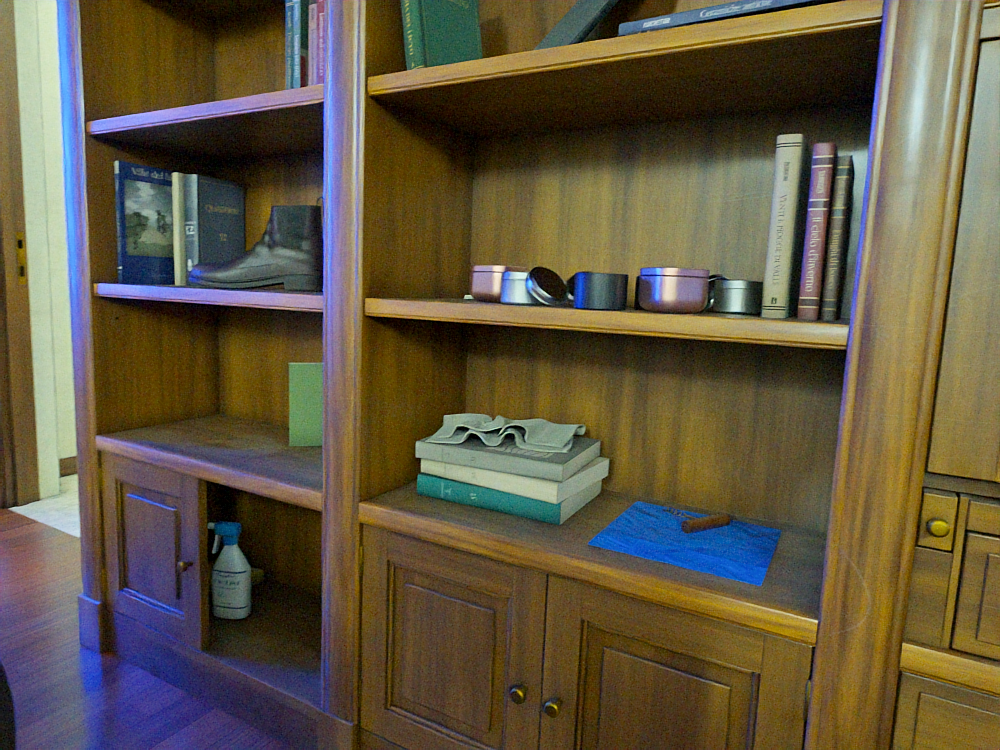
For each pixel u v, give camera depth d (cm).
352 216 108.2
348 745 119.2
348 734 118.9
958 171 67.7
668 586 87.3
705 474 117.2
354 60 105.0
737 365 112.8
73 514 250.5
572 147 124.0
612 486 126.3
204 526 139.7
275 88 160.7
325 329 113.7
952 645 72.7
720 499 116.3
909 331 70.8
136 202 154.8
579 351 127.2
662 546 99.1
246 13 163.3
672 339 118.0
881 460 73.2
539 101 105.5
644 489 123.2
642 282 92.6
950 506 71.5
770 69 86.5
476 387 139.7
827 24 73.0
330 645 119.9
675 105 104.7
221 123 129.2
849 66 84.2
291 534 172.7
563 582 96.2
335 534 116.7
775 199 87.6
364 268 109.3
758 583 87.7
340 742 120.2
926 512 72.7
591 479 116.6
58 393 291.1
